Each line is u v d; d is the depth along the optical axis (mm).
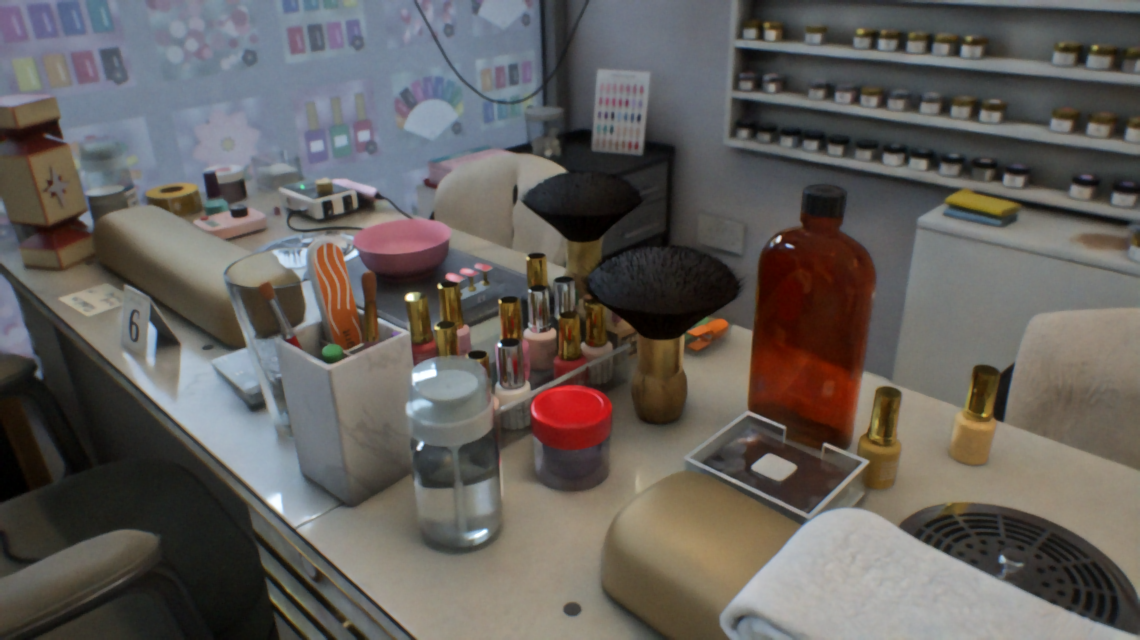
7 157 1038
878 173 1874
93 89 1623
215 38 1757
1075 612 519
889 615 414
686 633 486
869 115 1768
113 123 1665
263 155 1908
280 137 1924
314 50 1922
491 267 951
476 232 1455
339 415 600
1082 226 1522
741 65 1985
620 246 2189
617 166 2136
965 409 654
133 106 1683
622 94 2209
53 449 1736
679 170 2273
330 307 641
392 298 970
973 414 648
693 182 2252
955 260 1559
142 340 866
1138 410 815
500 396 708
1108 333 834
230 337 868
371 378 612
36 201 1056
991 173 1652
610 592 533
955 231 1541
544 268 803
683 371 716
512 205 1417
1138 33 1451
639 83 2182
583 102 2442
